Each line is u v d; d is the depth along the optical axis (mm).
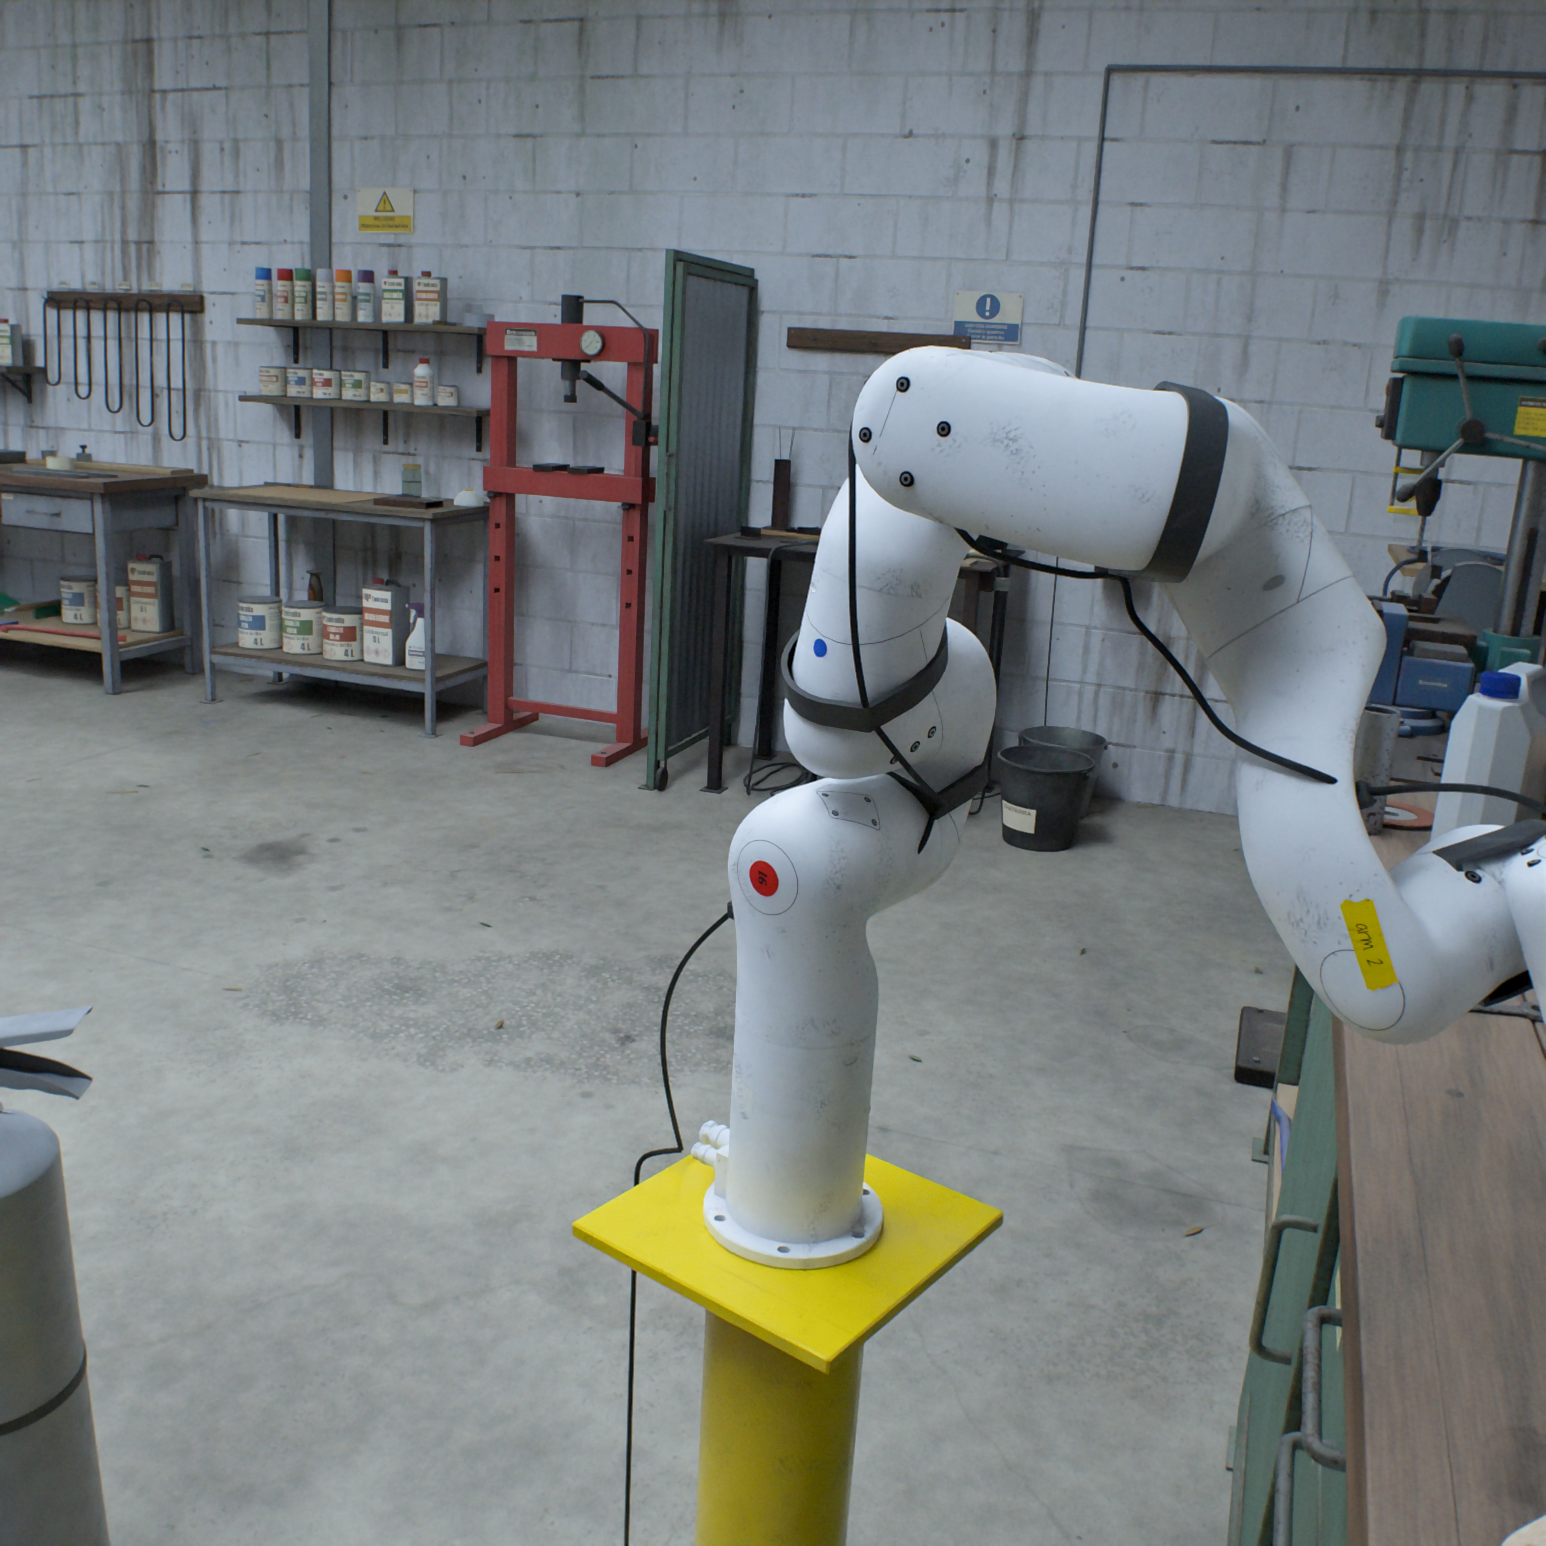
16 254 6153
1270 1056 3071
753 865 896
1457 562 3524
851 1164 962
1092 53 4556
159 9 5637
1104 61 4550
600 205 5224
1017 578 5043
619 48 5061
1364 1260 857
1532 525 2718
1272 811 678
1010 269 4803
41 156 5990
